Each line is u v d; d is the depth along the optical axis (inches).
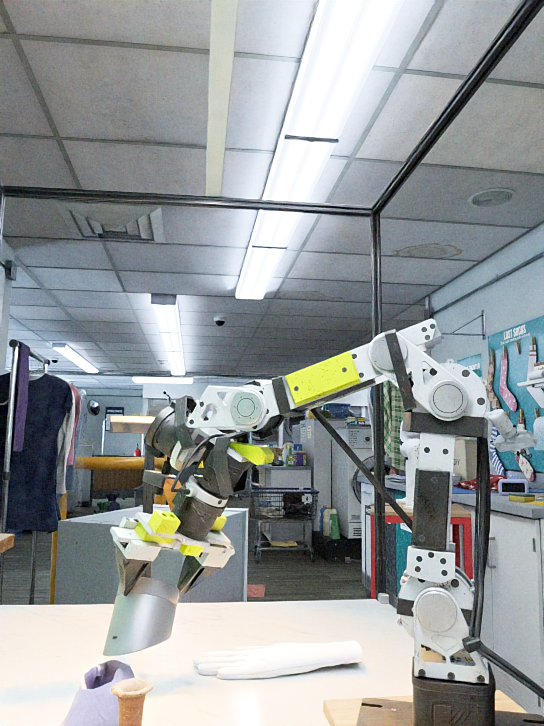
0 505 116.40
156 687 31.46
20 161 99.71
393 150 95.01
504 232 130.69
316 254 147.82
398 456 161.19
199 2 63.11
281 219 116.57
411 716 26.06
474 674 23.47
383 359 26.33
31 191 51.46
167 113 85.06
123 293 187.88
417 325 26.47
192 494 28.43
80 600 77.37
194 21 66.09
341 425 258.71
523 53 70.57
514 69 73.74
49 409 120.00
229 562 88.78
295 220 117.01
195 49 70.85
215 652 35.50
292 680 32.69
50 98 81.29
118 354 315.57
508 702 28.34
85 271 164.06
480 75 33.96
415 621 24.45
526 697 86.46
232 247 142.94
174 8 64.04
